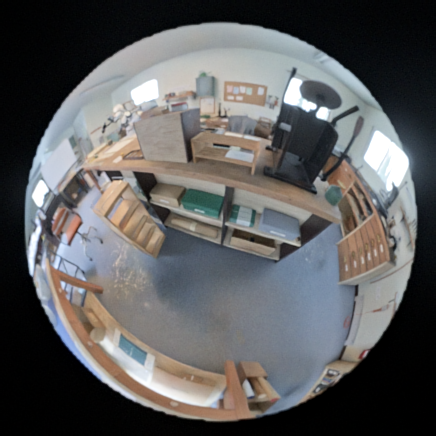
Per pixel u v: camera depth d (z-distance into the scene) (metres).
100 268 0.970
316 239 1.304
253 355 0.629
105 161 0.707
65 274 0.342
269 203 0.771
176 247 1.225
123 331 0.511
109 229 1.287
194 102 1.800
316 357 0.417
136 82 1.075
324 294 0.904
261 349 0.663
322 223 0.546
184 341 0.710
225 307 0.925
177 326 0.793
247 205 0.861
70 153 1.014
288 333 0.729
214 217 0.851
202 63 0.887
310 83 0.120
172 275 1.064
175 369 0.398
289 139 0.333
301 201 0.439
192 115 0.402
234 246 1.142
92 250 1.075
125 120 0.891
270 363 0.540
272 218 0.753
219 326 0.822
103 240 1.185
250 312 0.895
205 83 1.270
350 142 0.197
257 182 0.482
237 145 0.418
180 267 1.114
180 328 0.785
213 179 0.510
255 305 0.931
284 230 0.707
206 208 0.788
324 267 1.089
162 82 1.277
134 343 0.472
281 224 0.730
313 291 0.949
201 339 0.739
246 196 0.793
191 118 0.408
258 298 0.967
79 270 0.754
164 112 0.361
